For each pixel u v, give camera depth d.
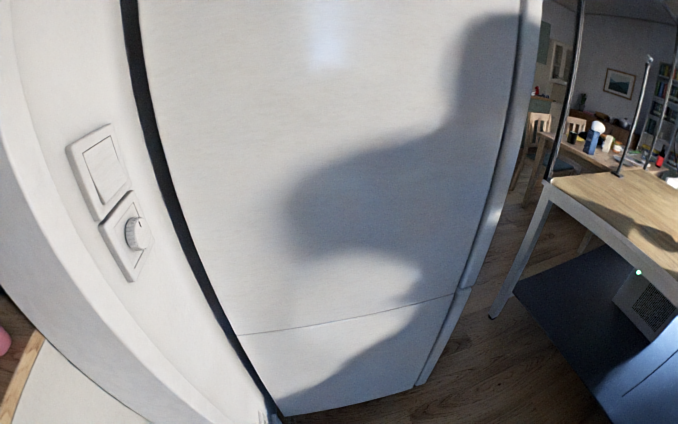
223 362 0.515
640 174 1.044
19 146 0.101
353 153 0.389
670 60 1.818
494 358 1.117
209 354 0.450
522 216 2.180
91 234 0.196
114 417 0.264
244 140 0.342
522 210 2.267
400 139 0.393
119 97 0.249
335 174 0.401
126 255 0.242
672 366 0.602
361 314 0.603
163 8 0.224
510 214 2.211
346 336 0.642
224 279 0.460
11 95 0.087
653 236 0.558
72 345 0.190
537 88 3.592
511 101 0.403
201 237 0.404
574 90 3.855
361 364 0.751
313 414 0.950
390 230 0.484
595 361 0.781
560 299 1.102
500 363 1.088
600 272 1.217
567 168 2.066
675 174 2.079
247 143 0.345
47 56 0.121
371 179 0.419
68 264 0.149
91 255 0.192
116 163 0.235
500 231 2.000
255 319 0.535
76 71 0.164
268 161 0.366
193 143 0.326
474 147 0.430
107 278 0.212
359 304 0.580
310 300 0.538
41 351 0.179
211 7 0.242
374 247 0.498
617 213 0.681
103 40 0.198
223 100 0.307
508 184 0.496
